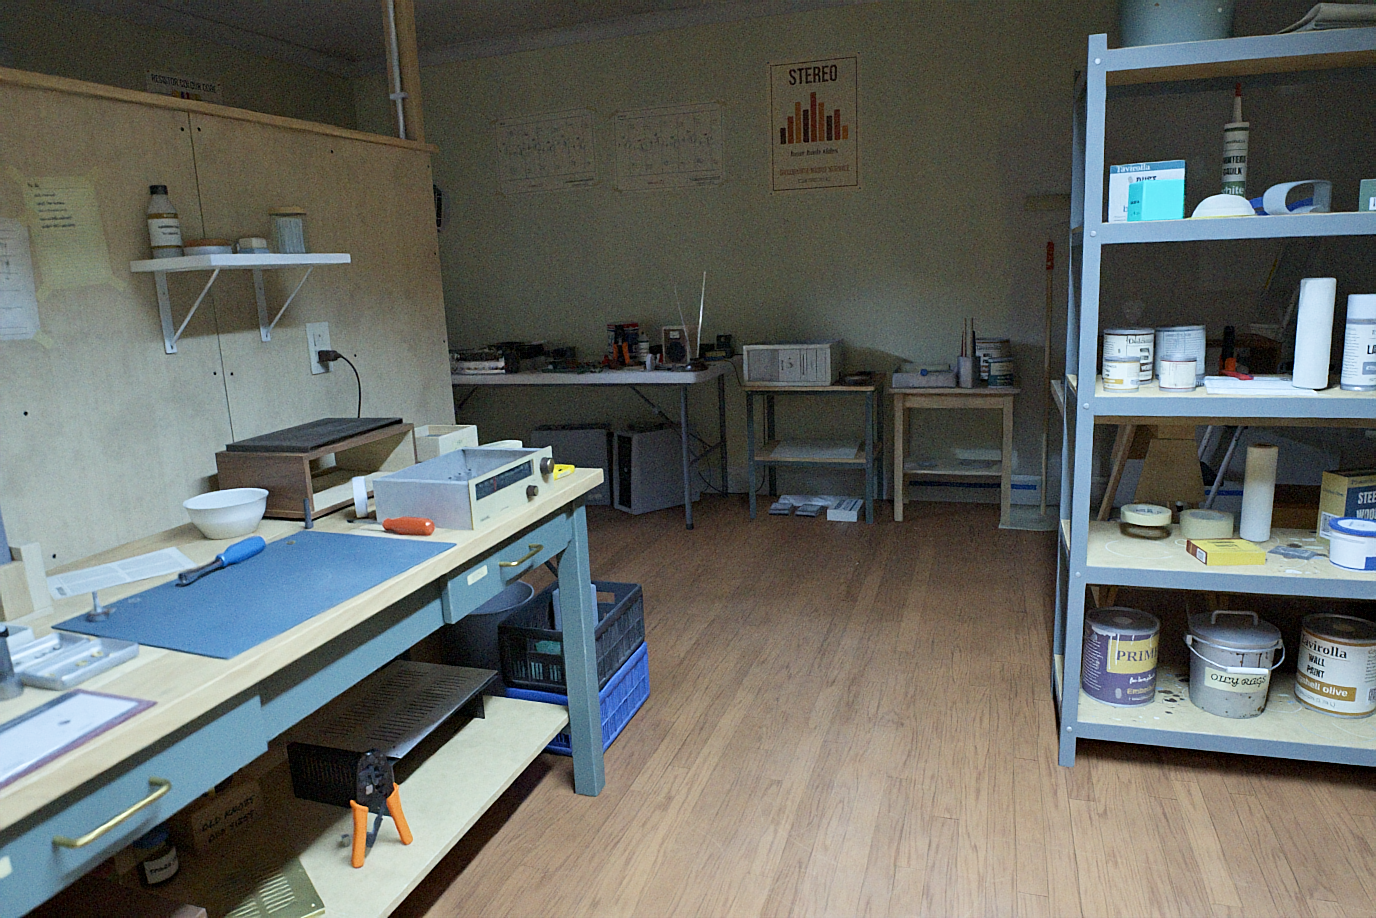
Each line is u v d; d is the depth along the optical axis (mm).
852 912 1631
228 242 1586
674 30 4370
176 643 1074
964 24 3939
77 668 1010
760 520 4228
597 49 4519
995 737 2208
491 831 1930
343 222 2084
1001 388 3820
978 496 4340
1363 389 1775
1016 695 2415
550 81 4637
